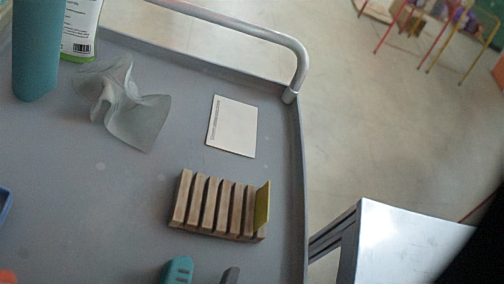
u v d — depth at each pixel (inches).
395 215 16.33
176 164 18.42
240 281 12.86
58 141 18.15
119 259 13.30
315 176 57.66
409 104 80.27
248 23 25.00
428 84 90.56
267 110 23.11
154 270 13.06
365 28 111.58
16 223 13.69
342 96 78.77
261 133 21.29
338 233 17.84
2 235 12.99
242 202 16.53
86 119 19.81
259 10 104.49
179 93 23.02
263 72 81.11
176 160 18.65
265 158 19.63
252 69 81.27
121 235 14.38
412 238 14.57
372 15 119.07
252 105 23.28
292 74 82.51
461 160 62.46
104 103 21.08
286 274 13.17
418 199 52.55
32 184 15.65
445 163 61.63
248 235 14.36
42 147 17.59
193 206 15.48
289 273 13.21
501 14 122.02
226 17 25.09
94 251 13.42
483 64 114.32
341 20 111.93
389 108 77.59
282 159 19.70
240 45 88.11
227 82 24.76
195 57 24.98
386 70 92.36
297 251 14.18
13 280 7.13
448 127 73.70
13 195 14.87
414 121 74.40
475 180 55.90
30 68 18.19
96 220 14.81
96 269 12.67
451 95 87.71
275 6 108.82
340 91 80.28
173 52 25.18
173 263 12.38
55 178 16.25
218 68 24.94
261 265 13.65
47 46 17.66
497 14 123.10
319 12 112.72
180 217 14.87
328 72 85.97
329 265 41.39
